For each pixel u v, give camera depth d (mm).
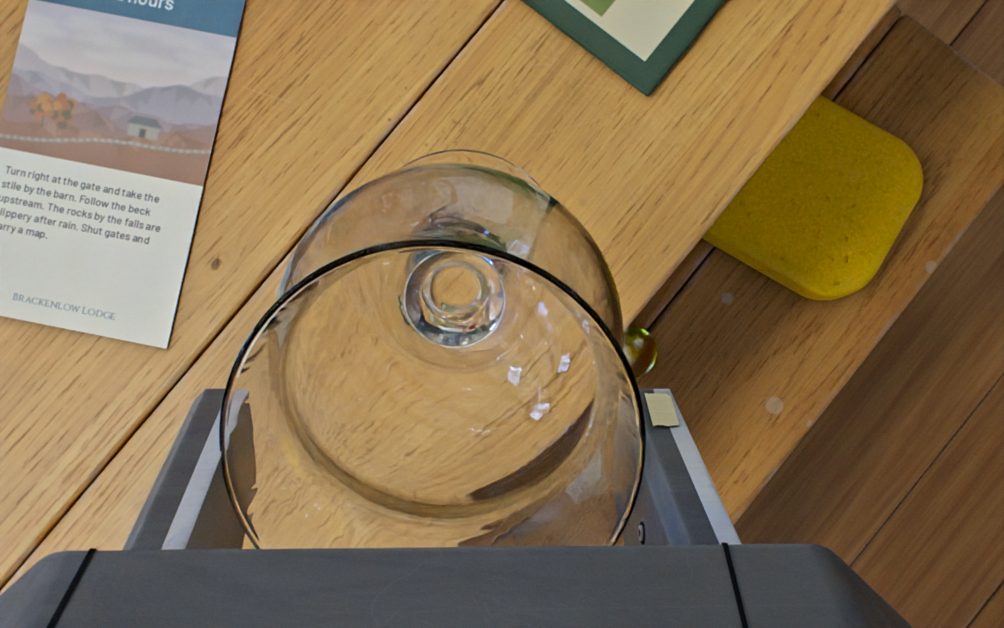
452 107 481
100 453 470
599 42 477
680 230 475
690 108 479
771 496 1214
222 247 477
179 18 484
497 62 482
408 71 483
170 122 480
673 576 119
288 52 484
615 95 480
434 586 116
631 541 172
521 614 113
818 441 1219
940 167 788
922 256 783
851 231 746
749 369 778
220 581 115
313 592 114
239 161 480
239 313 475
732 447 773
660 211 476
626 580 118
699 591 117
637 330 775
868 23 481
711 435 774
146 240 476
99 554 118
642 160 478
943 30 1256
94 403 472
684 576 119
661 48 476
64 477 469
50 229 477
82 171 479
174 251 475
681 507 149
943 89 793
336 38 485
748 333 780
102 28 484
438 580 117
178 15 484
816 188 748
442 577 117
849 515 1211
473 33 486
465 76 482
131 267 475
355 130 481
